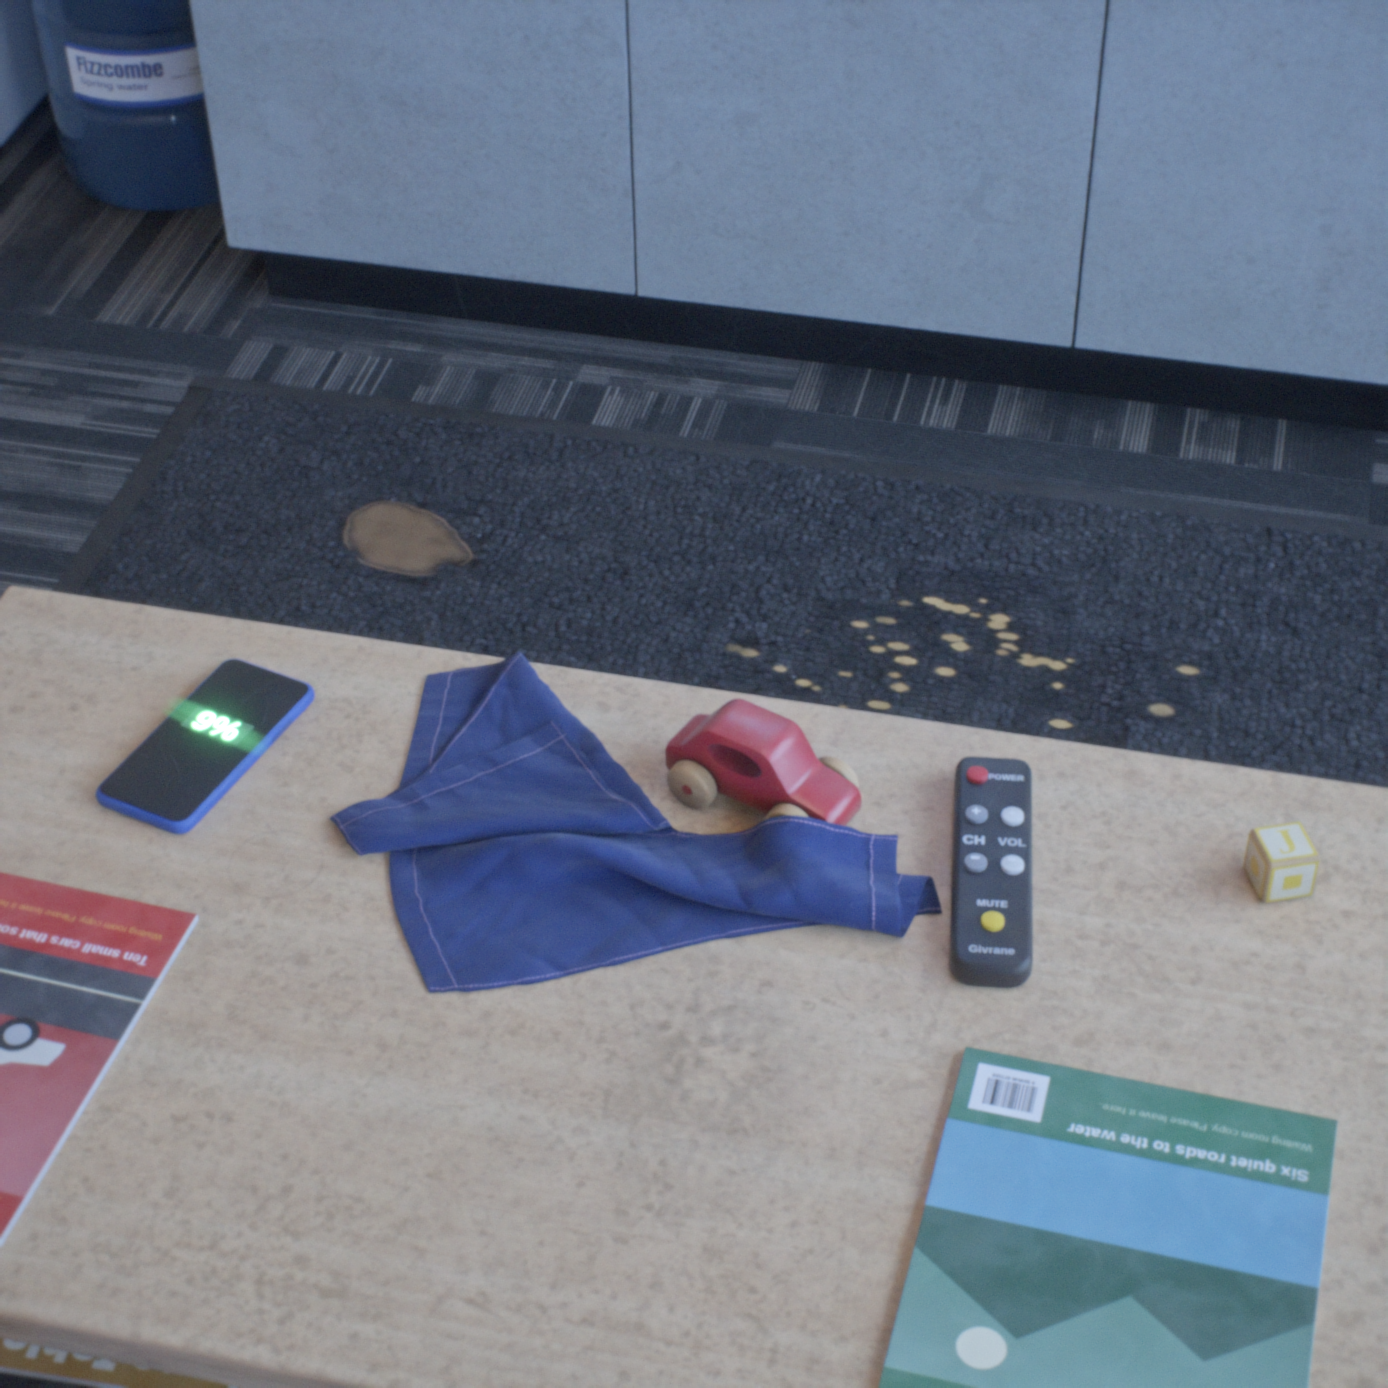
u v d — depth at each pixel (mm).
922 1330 1298
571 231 2644
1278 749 2284
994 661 2379
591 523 2546
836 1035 1454
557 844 1531
